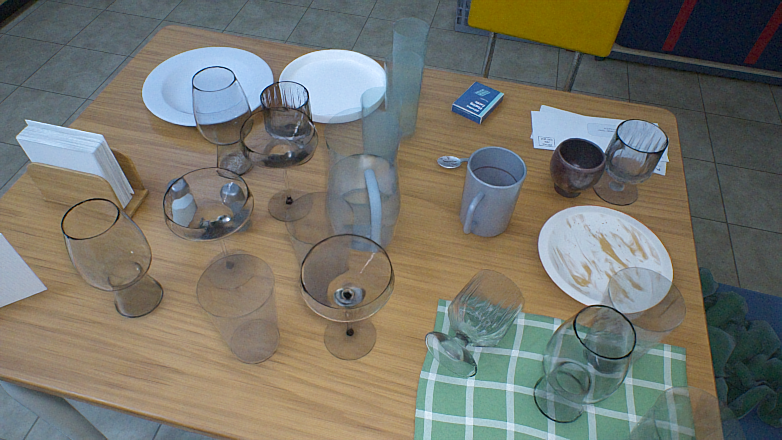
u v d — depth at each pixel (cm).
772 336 97.8
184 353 71.4
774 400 89.8
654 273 80.5
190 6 263.6
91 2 262.9
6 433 134.9
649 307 76.2
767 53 227.8
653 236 84.4
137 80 107.5
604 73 240.0
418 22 261.3
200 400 67.5
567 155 91.9
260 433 65.2
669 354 73.5
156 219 85.5
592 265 82.0
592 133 101.6
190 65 107.1
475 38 254.2
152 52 113.7
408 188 91.5
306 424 66.1
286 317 75.3
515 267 81.9
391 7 269.3
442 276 80.5
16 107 212.4
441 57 243.5
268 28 253.7
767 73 232.2
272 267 80.5
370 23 259.3
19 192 88.0
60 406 100.2
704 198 193.8
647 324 76.5
